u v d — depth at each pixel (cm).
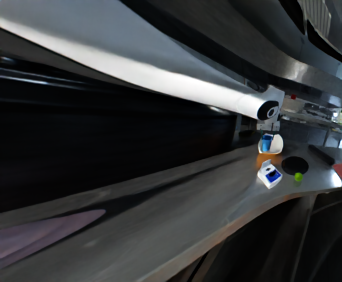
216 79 15.5
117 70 13.9
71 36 12.9
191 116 30.6
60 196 29.4
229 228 22.5
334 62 180.4
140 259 21.3
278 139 66.5
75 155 27.8
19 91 25.9
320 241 57.4
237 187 27.1
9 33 12.9
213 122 33.3
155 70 14.0
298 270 51.5
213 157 36.6
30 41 13.2
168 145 31.1
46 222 25.0
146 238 22.7
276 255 52.3
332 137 234.0
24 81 26.9
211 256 27.4
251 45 115.9
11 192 27.8
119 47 13.4
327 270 62.2
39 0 12.0
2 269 23.2
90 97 27.3
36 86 26.8
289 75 142.6
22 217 27.6
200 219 23.2
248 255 52.3
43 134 26.4
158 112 28.6
